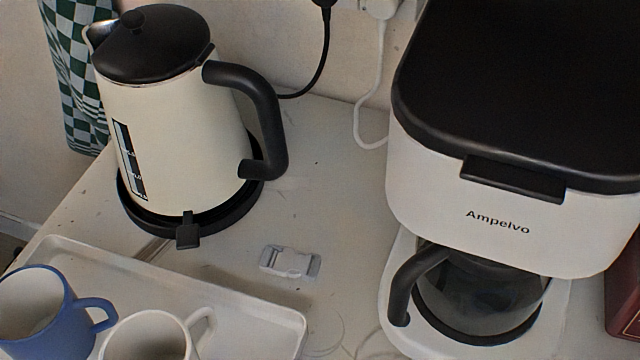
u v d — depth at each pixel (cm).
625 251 59.1
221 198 69.2
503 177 35.3
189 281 64.6
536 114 37.1
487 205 39.6
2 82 120.6
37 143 134.4
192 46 58.2
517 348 56.5
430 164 39.0
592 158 34.7
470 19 43.3
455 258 49.4
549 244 40.1
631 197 35.5
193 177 65.2
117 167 78.3
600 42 41.1
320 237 70.0
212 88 61.1
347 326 62.9
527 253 41.6
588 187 34.8
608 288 62.3
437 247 49.3
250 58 88.1
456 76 39.6
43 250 68.6
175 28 59.7
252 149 76.9
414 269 48.5
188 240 65.7
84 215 73.6
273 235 70.5
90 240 71.2
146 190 66.8
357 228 70.6
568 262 40.9
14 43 108.8
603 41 41.1
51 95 117.1
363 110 82.7
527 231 39.9
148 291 66.3
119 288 66.7
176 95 58.1
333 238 69.9
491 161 36.1
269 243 69.8
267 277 67.0
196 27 60.0
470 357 56.2
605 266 42.4
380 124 80.9
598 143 35.4
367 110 82.7
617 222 37.4
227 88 64.6
